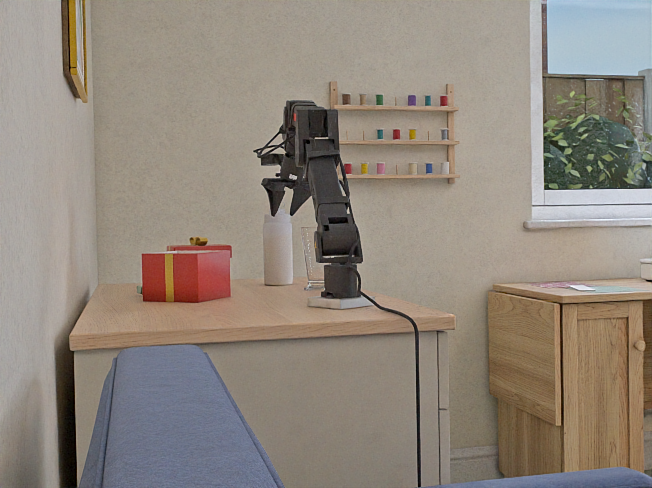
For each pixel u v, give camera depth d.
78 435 1.191
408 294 2.930
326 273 1.462
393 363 1.301
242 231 2.785
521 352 2.719
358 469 1.291
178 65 2.723
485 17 2.975
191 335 1.216
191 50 2.731
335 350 1.278
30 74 0.983
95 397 1.195
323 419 1.276
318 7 2.829
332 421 1.280
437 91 2.938
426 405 1.316
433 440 1.320
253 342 1.248
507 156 3.007
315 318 1.302
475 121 2.975
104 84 2.669
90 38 2.586
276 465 1.260
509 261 3.019
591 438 2.560
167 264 1.612
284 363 1.260
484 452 2.999
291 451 1.266
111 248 2.686
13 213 0.812
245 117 2.779
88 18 2.488
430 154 2.937
